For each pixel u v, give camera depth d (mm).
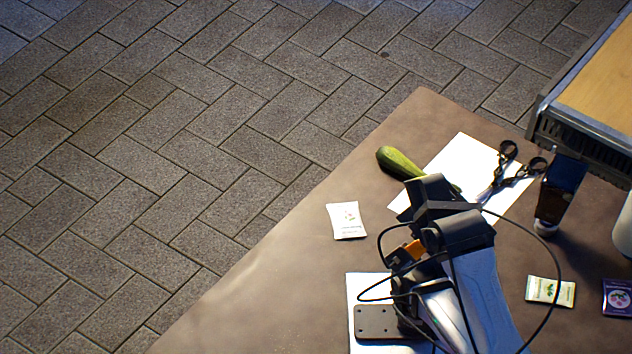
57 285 3143
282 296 2220
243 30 3716
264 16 3761
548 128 3296
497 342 1835
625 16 3363
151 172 3374
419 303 2047
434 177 1917
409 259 2032
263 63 3639
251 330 2175
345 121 3518
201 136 3460
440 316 2002
